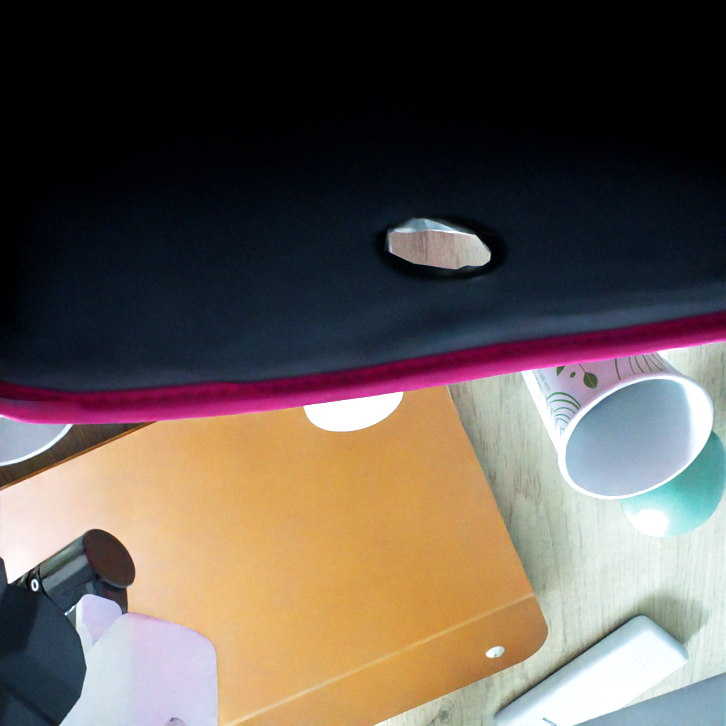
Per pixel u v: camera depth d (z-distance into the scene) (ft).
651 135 1.399
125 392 1.017
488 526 2.408
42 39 1.567
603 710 2.994
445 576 2.472
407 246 2.045
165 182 1.305
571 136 1.405
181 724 1.331
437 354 1.083
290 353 1.082
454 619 2.568
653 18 1.584
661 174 1.329
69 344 1.052
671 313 1.131
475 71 1.560
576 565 2.693
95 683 1.414
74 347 1.050
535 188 1.310
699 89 1.505
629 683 2.947
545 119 1.447
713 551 2.784
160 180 1.307
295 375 1.060
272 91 1.493
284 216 1.259
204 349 1.077
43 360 1.034
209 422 2.064
